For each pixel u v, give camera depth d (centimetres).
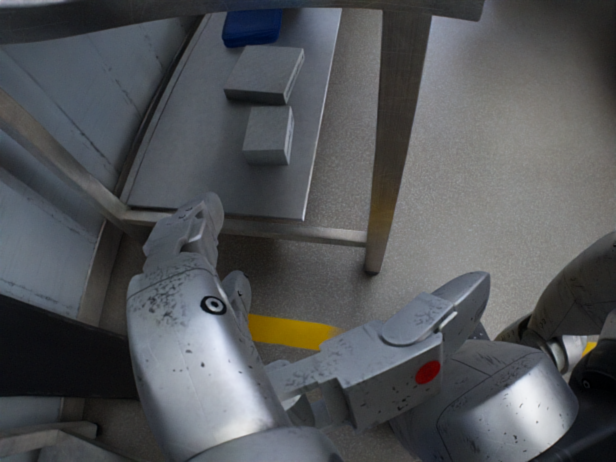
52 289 73.0
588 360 16.6
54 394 53.9
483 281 13.7
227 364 9.6
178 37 112.9
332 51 92.8
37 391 49.7
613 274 26.8
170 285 11.6
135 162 86.3
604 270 28.1
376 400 11.0
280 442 7.4
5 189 57.1
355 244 75.1
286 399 10.7
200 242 15.8
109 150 90.0
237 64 88.5
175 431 8.3
